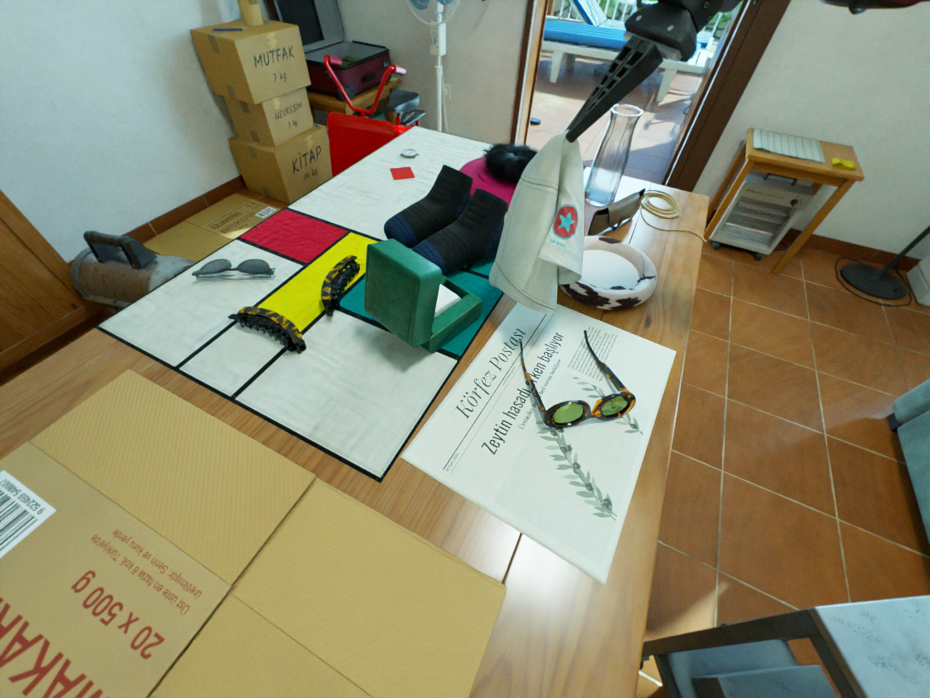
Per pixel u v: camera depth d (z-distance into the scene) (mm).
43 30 1486
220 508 457
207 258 780
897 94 1707
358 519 455
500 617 407
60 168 1662
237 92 1961
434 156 1122
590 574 436
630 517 478
